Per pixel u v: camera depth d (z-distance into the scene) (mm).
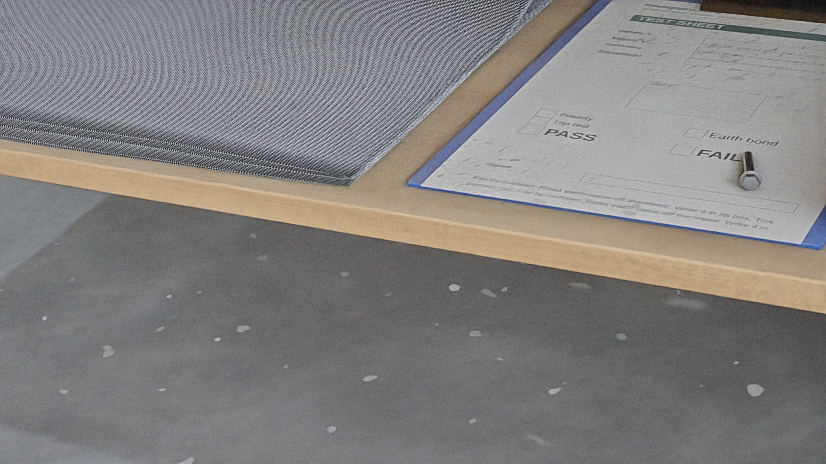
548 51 1199
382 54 1209
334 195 1047
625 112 1108
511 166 1055
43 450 1308
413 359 1379
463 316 1428
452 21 1242
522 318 1420
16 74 1219
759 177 1008
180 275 1517
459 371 1360
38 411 1353
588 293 1445
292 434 1304
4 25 1305
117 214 1622
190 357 1404
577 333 1395
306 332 1424
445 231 1013
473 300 1449
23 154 1127
